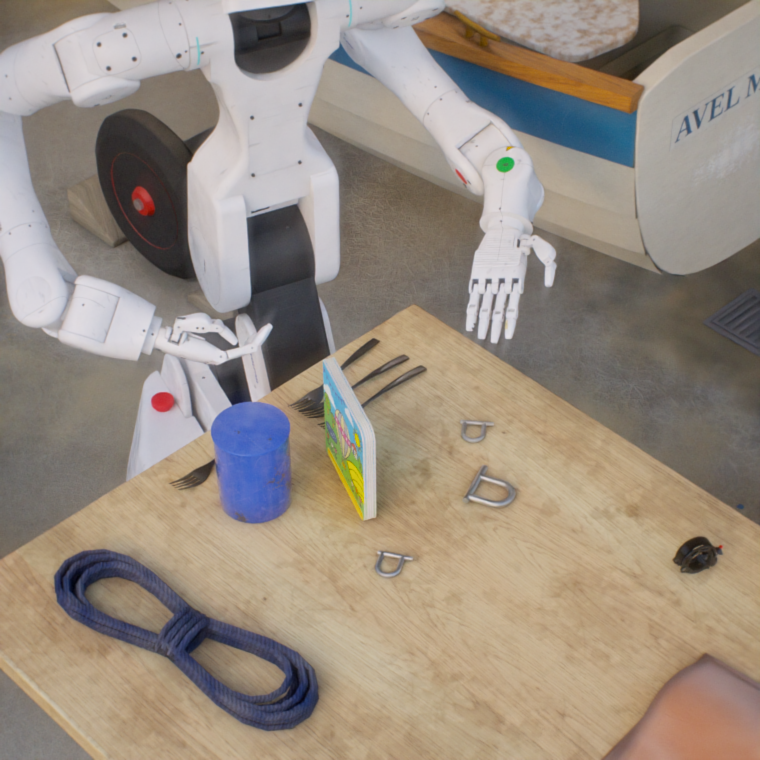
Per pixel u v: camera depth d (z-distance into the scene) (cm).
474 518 243.0
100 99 247.5
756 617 229.8
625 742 215.1
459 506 244.6
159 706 220.0
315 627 229.0
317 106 343.7
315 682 218.8
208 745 215.7
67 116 452.7
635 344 386.2
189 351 250.8
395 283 402.3
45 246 254.2
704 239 326.1
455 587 233.8
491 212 266.7
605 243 320.9
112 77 243.3
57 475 358.1
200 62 246.3
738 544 239.1
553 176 310.5
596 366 381.1
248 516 241.5
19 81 250.8
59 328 254.9
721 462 359.4
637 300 397.2
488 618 229.9
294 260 279.1
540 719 218.1
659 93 291.4
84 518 243.6
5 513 350.5
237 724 217.9
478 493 246.4
